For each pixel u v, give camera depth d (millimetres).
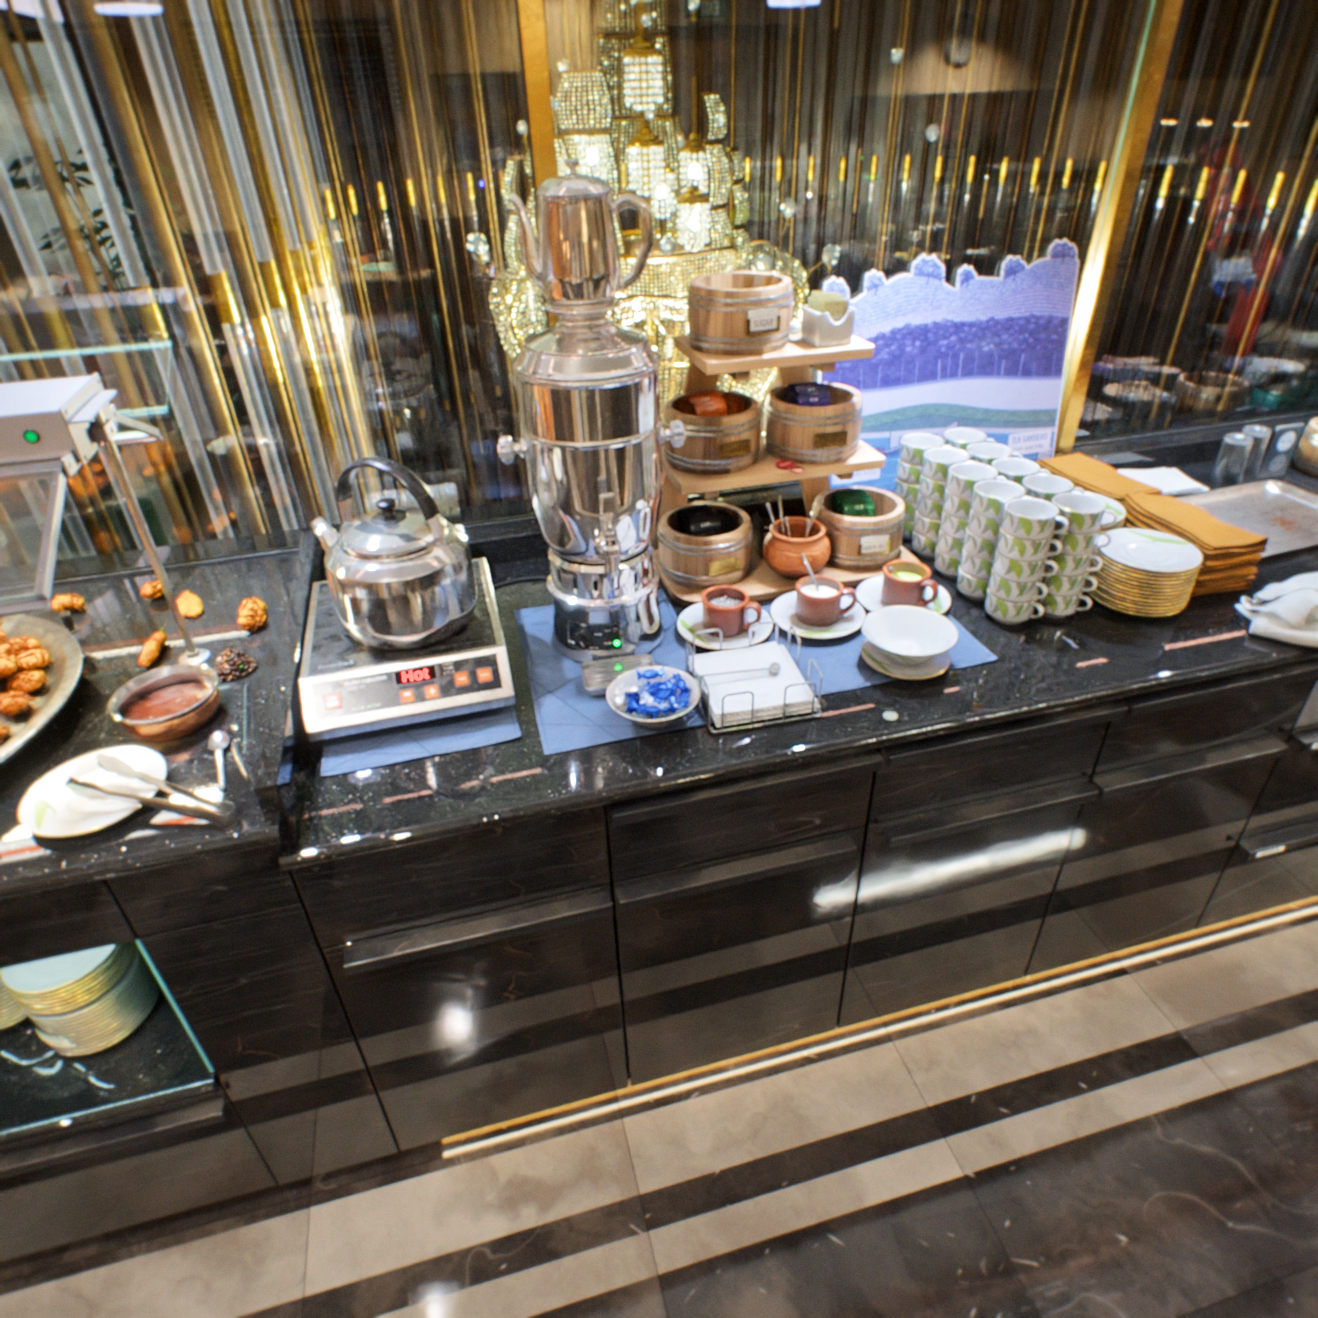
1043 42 3568
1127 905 1833
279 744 1167
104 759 1156
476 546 1802
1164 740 1553
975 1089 1739
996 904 1696
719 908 1474
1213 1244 1497
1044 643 1517
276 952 1257
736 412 1624
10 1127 1299
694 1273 1482
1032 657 1481
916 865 1557
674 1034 1642
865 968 1695
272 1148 1502
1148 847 1732
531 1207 1578
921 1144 1652
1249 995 1899
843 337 1517
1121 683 1411
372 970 1331
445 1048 1481
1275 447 2234
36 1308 1466
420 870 1246
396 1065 1470
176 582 1677
